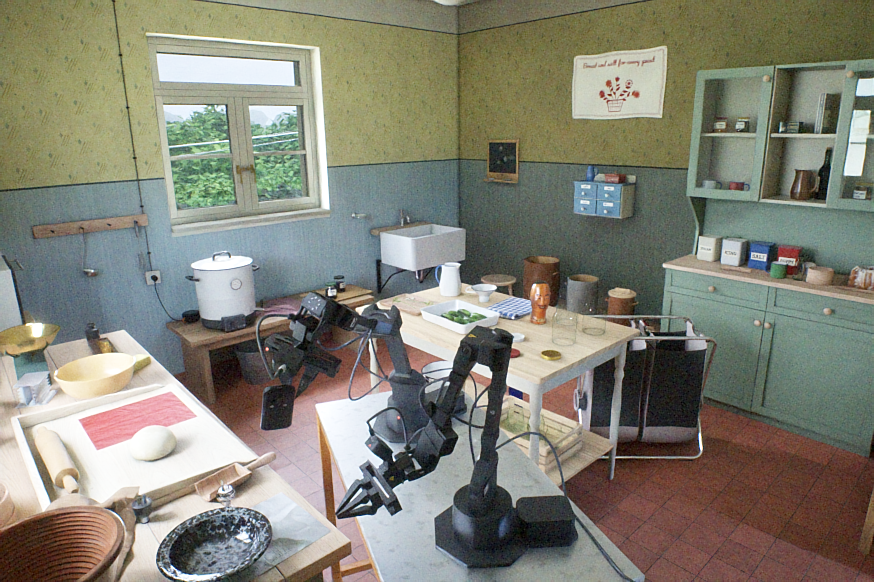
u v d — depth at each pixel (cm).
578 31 408.6
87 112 318.3
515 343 239.7
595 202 406.0
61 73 305.9
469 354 102.8
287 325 382.6
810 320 290.3
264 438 315.0
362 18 428.3
